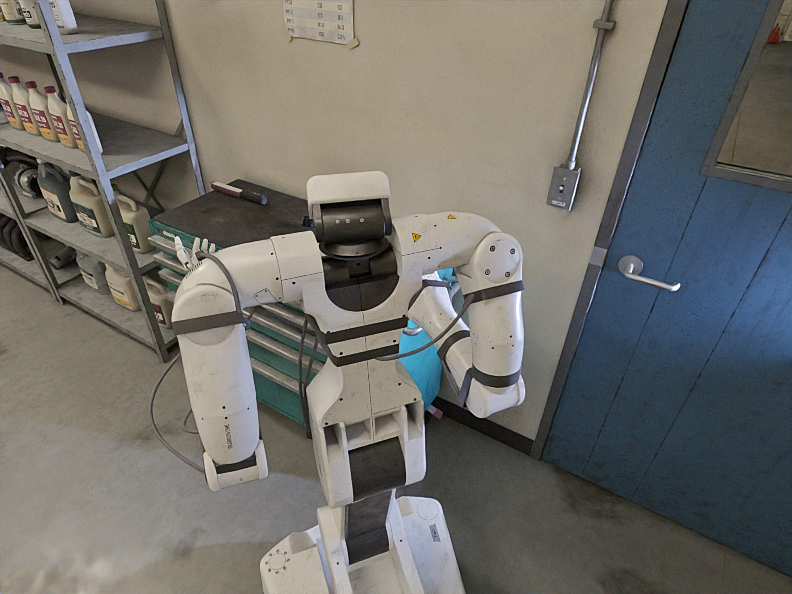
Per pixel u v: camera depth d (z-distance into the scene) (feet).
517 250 2.723
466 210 5.456
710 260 4.391
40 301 9.485
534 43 4.263
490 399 2.938
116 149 6.969
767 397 4.736
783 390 4.624
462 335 3.295
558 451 6.569
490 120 4.806
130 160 6.657
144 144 7.144
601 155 4.432
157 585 5.464
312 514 6.154
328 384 2.904
